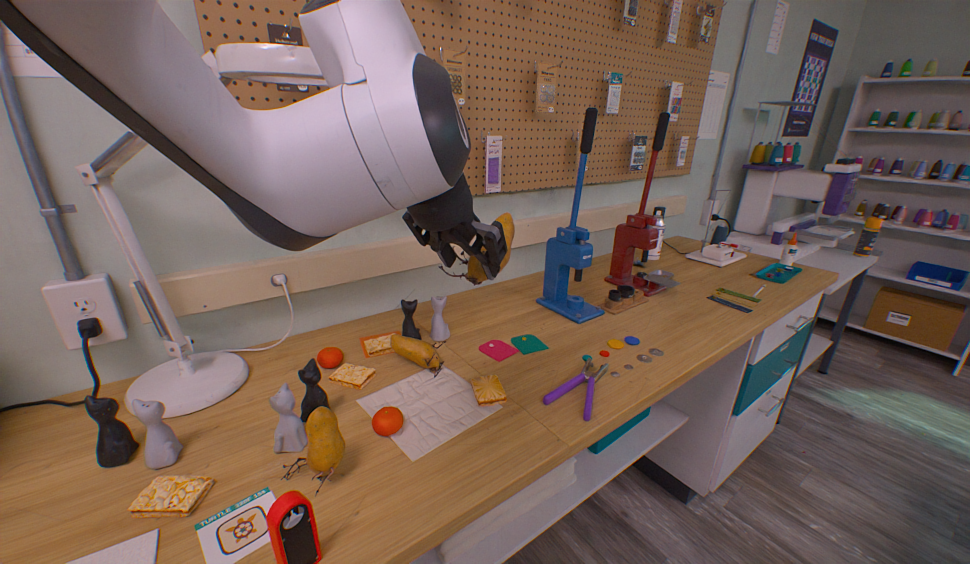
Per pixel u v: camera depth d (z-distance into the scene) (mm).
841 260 2054
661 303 1215
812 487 1632
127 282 772
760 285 1370
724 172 2094
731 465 1506
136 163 728
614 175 1509
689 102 1656
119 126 700
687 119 1686
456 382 824
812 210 2995
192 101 197
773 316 1151
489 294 1254
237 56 441
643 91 1461
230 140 227
